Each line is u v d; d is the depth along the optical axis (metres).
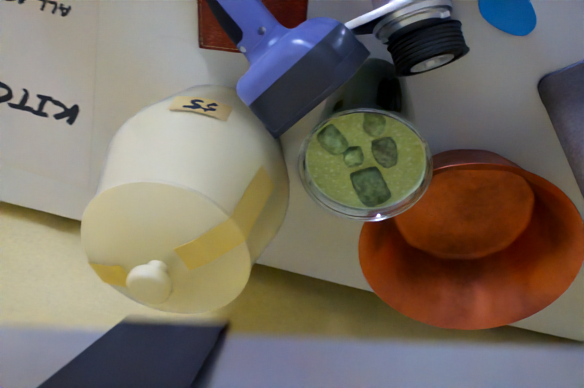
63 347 0.050
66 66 0.557
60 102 0.583
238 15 0.403
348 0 0.477
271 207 0.462
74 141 0.608
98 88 0.566
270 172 0.462
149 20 0.516
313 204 0.605
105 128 0.593
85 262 0.663
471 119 0.520
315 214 0.612
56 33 0.538
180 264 0.420
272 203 0.463
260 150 0.459
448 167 0.467
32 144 0.620
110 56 0.544
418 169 0.425
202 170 0.419
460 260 0.606
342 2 0.479
